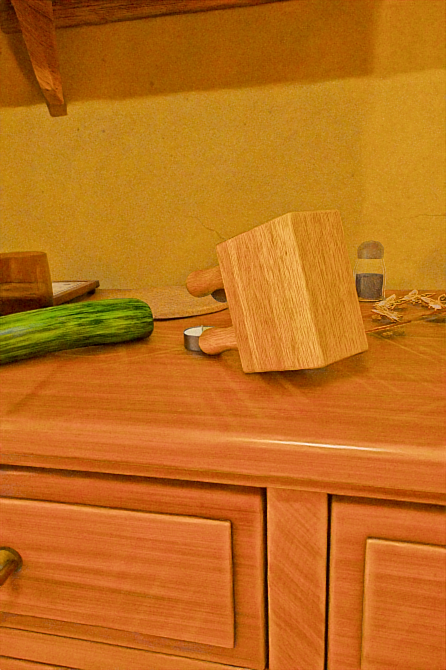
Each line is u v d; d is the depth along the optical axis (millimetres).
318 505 310
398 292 690
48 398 350
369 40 652
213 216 760
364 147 688
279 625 342
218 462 289
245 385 361
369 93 669
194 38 697
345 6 648
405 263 718
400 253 715
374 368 387
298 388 351
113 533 344
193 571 338
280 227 324
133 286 822
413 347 437
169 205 770
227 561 329
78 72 745
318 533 315
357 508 303
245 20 677
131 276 817
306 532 317
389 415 303
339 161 699
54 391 363
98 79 742
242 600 342
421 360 402
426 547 296
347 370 385
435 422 292
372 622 317
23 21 670
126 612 362
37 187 810
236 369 396
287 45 674
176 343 477
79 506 347
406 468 265
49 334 431
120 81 735
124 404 334
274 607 339
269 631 345
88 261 827
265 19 672
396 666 322
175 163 750
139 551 344
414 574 301
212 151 734
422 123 665
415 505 299
